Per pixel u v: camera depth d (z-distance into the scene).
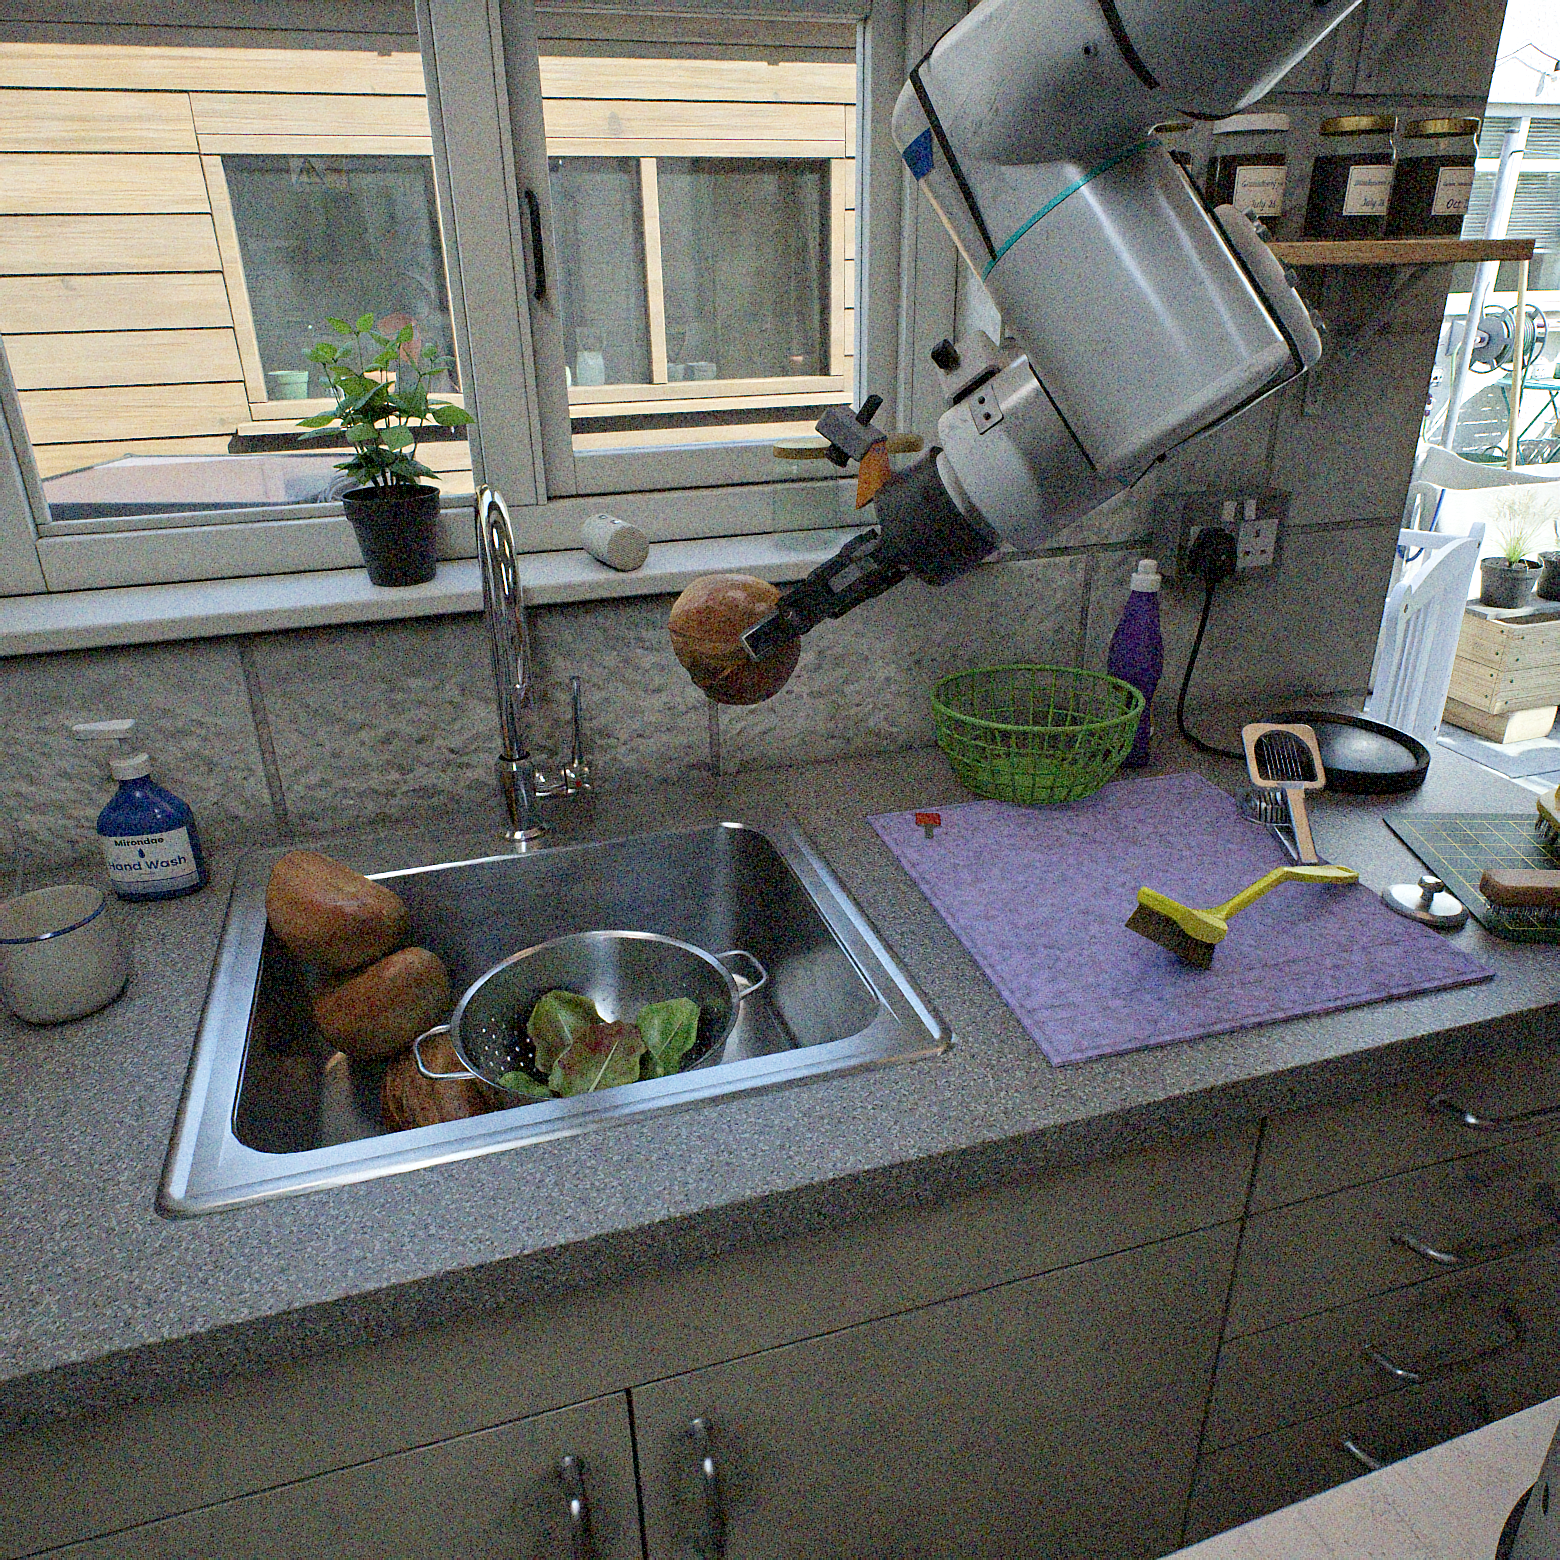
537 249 1.119
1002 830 1.145
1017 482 0.652
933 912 1.012
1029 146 0.508
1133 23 0.438
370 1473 0.756
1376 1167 0.957
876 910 1.017
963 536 0.690
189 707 1.094
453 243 1.124
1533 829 1.131
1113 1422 0.986
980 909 1.007
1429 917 0.973
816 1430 0.874
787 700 1.279
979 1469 0.955
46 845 1.104
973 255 0.559
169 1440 0.698
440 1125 0.769
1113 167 0.512
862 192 1.241
